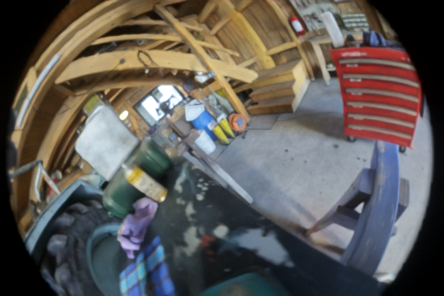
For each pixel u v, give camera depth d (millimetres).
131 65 1184
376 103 341
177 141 4627
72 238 204
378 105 326
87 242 283
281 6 1029
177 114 2881
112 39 861
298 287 74
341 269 55
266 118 1986
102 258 328
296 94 1628
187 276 159
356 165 638
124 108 3532
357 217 127
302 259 99
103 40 778
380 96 286
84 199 562
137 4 671
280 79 1792
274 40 1830
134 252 281
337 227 508
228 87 1915
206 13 1844
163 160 499
